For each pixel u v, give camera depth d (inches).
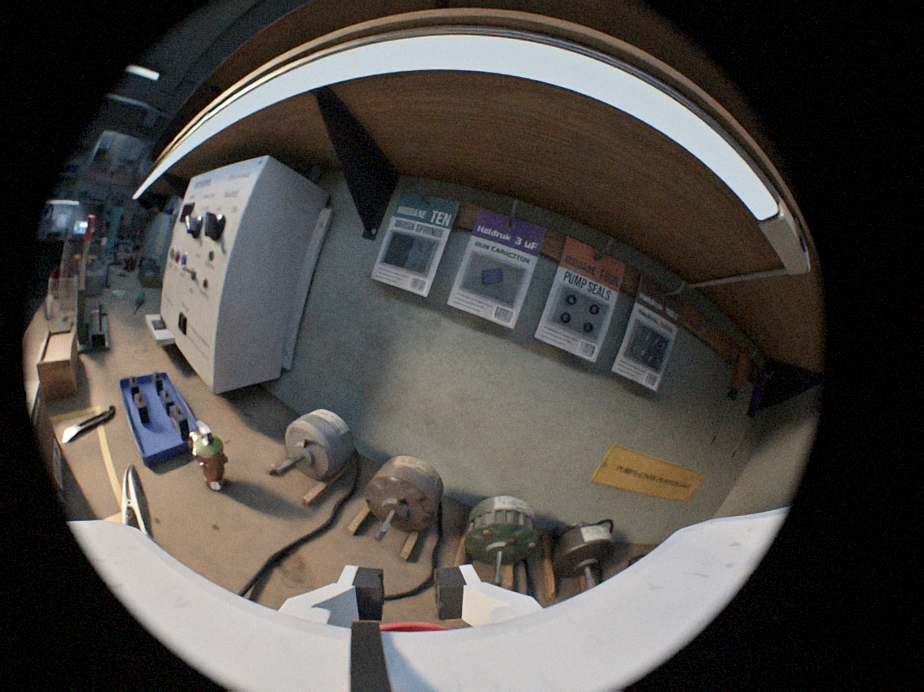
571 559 7.06
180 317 11.40
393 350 13.47
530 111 4.70
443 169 10.46
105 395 5.29
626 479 9.84
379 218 12.99
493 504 9.48
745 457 5.47
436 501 9.40
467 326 12.23
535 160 7.09
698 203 3.56
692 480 7.91
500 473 12.22
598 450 10.52
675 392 8.87
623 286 9.20
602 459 10.44
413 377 13.25
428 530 10.06
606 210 7.77
